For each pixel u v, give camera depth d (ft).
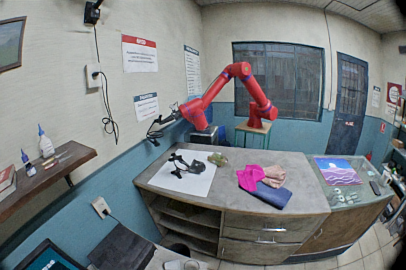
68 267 0.559
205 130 4.868
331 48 3.732
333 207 1.300
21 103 0.655
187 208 2.952
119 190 2.313
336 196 2.031
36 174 0.622
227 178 2.574
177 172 2.653
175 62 4.013
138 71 2.617
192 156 3.497
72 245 1.077
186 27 4.418
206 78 7.075
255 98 3.923
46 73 0.931
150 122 3.201
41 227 0.698
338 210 1.194
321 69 4.784
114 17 1.698
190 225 3.280
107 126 2.073
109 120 1.974
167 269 1.347
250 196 2.042
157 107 3.395
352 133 4.468
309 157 2.808
